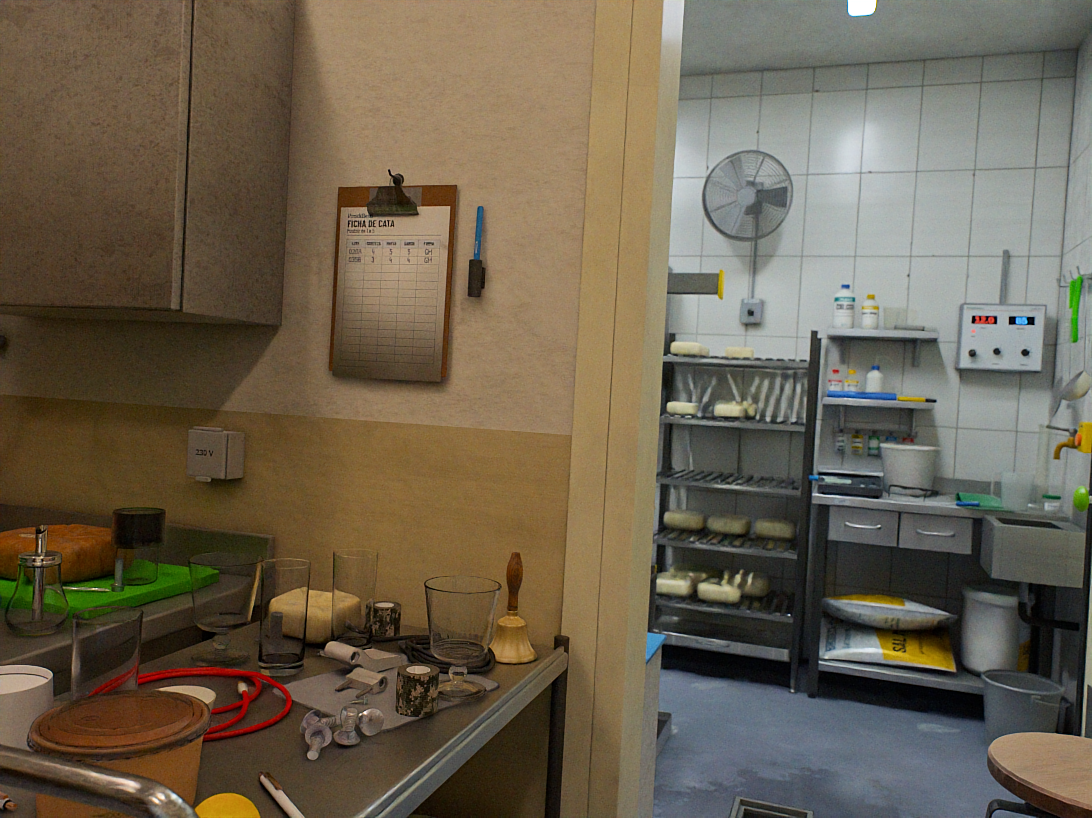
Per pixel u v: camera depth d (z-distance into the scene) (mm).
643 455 1483
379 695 1191
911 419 4274
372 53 1597
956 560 4261
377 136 1594
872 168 4374
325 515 1631
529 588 1505
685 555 4670
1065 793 1476
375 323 1584
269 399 1668
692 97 4651
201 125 1429
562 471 1486
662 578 4244
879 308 4365
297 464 1649
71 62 1455
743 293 4571
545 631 1497
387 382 1590
